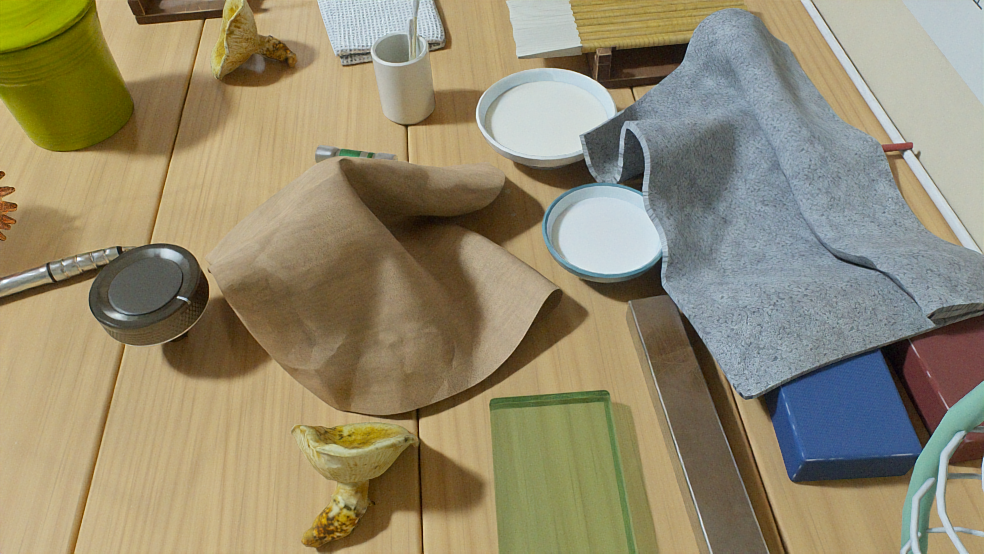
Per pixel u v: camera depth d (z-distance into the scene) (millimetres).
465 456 371
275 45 564
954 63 436
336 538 341
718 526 328
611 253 427
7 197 498
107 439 385
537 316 420
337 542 348
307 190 370
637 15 544
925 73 472
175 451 379
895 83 505
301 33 600
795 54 557
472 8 612
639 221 440
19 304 442
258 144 520
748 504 333
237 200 487
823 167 451
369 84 556
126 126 538
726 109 484
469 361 391
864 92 520
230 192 492
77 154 521
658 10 548
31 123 504
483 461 369
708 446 351
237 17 536
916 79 482
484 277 421
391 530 350
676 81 530
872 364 365
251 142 522
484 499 357
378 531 350
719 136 459
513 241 456
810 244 439
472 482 363
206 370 408
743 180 464
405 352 373
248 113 541
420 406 381
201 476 370
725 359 370
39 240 473
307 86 558
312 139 521
